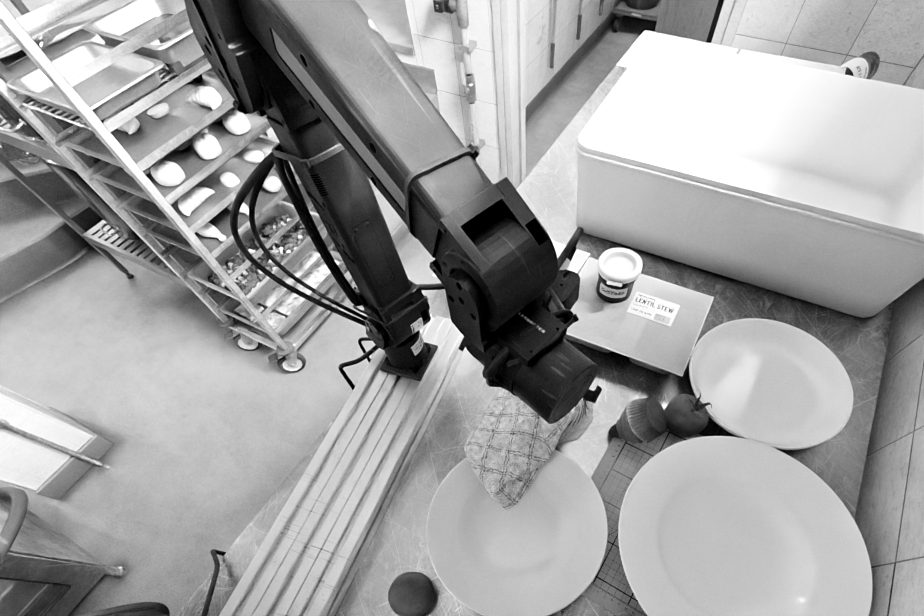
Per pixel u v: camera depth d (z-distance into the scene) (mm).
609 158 657
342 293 1927
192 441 1825
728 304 721
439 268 297
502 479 539
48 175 2200
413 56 2007
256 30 257
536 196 860
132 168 1082
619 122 822
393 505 583
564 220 826
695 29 1667
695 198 650
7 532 260
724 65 786
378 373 639
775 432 605
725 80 802
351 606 527
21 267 2207
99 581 1577
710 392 637
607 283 627
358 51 243
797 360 656
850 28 1299
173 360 2020
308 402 1894
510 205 263
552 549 540
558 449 612
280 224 1771
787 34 1373
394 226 2225
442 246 277
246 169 1447
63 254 2302
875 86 720
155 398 1928
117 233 1991
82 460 1741
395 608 486
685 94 846
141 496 1721
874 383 644
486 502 573
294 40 236
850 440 604
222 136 1370
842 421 584
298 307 1766
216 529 1651
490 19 1732
